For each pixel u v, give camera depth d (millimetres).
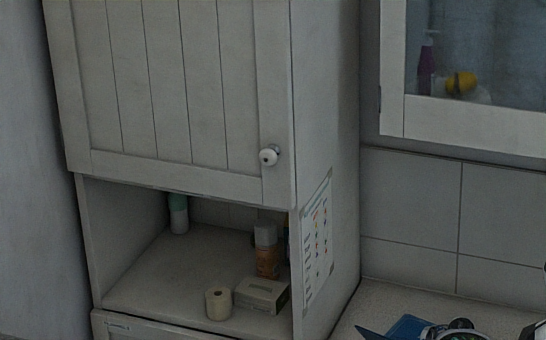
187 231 2301
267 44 1674
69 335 2089
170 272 2179
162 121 1828
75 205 2035
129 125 1859
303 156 1811
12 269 1872
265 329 2010
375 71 2041
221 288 2043
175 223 2285
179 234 2298
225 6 1678
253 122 1761
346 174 2058
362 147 2121
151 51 1769
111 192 2081
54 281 2007
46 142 1910
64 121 1899
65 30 1804
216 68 1738
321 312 2045
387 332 2104
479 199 2079
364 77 2056
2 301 1859
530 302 2147
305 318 1958
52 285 2003
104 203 2062
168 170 1865
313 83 1802
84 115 1876
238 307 2071
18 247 1879
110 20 1770
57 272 2012
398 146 2100
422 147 2081
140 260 2219
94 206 2028
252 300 2050
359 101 2085
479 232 2114
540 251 2084
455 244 2148
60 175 1970
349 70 1975
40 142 1893
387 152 2105
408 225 2168
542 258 2090
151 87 1803
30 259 1920
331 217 2008
